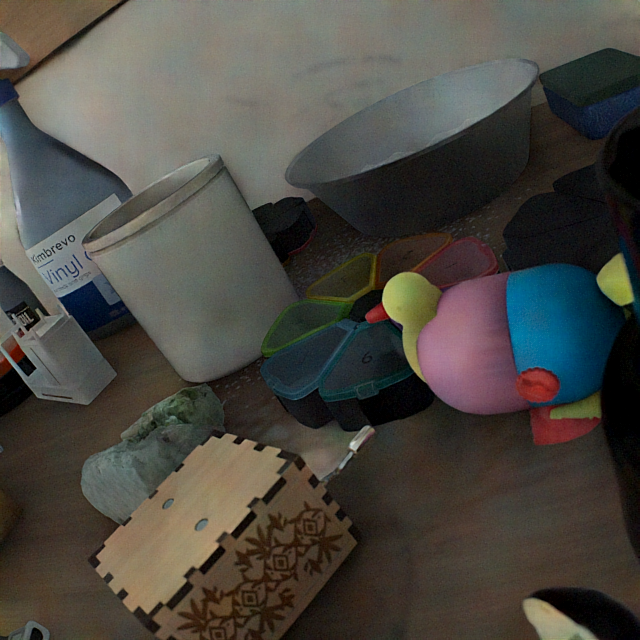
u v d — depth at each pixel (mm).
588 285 151
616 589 125
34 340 368
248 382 305
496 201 337
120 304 466
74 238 438
